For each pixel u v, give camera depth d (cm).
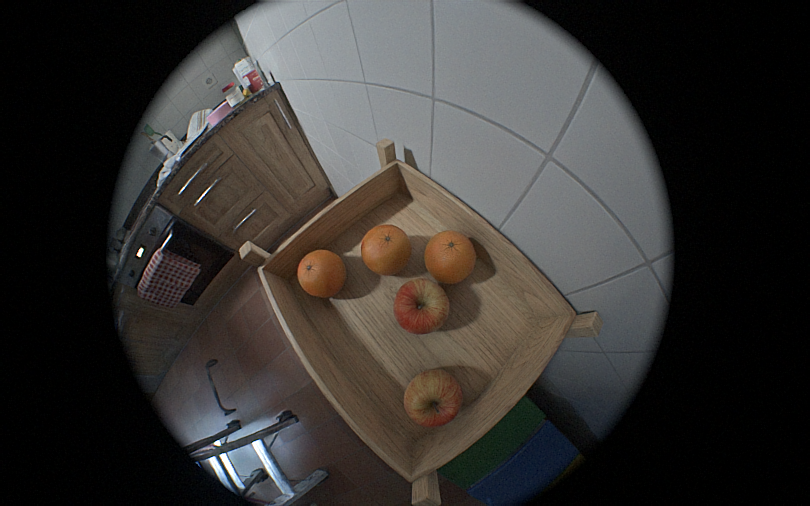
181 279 61.3
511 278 24.0
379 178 29.1
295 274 31.2
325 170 100.7
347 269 30.5
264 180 80.8
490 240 23.1
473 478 24.8
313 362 19.1
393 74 17.6
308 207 124.6
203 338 99.2
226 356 92.2
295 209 110.3
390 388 22.4
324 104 38.3
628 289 9.0
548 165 12.2
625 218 7.4
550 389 38.8
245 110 48.9
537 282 19.3
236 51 42.0
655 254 5.2
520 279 22.2
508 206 20.3
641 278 7.2
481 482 23.7
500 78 9.7
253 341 95.7
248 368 88.2
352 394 20.0
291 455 62.4
